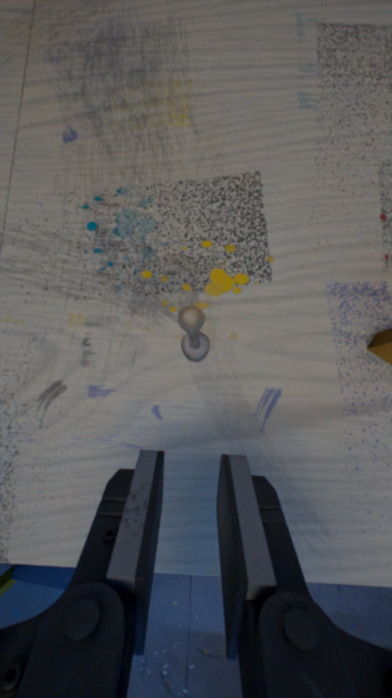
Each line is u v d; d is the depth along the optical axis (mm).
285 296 245
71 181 265
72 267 254
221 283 248
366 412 231
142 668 988
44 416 237
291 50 277
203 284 248
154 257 253
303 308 243
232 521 65
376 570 215
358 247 249
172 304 247
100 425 235
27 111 276
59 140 271
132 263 253
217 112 270
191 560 220
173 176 263
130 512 65
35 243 258
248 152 264
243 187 259
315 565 217
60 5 292
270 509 74
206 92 274
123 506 71
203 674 981
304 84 272
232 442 230
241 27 282
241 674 54
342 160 260
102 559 59
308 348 239
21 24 290
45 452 233
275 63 276
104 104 275
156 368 240
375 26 278
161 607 1012
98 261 254
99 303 249
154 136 269
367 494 222
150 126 270
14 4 293
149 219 257
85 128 272
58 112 275
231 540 63
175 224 256
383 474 224
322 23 280
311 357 238
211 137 267
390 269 246
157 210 259
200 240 254
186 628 1001
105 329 245
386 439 227
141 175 264
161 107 273
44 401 239
